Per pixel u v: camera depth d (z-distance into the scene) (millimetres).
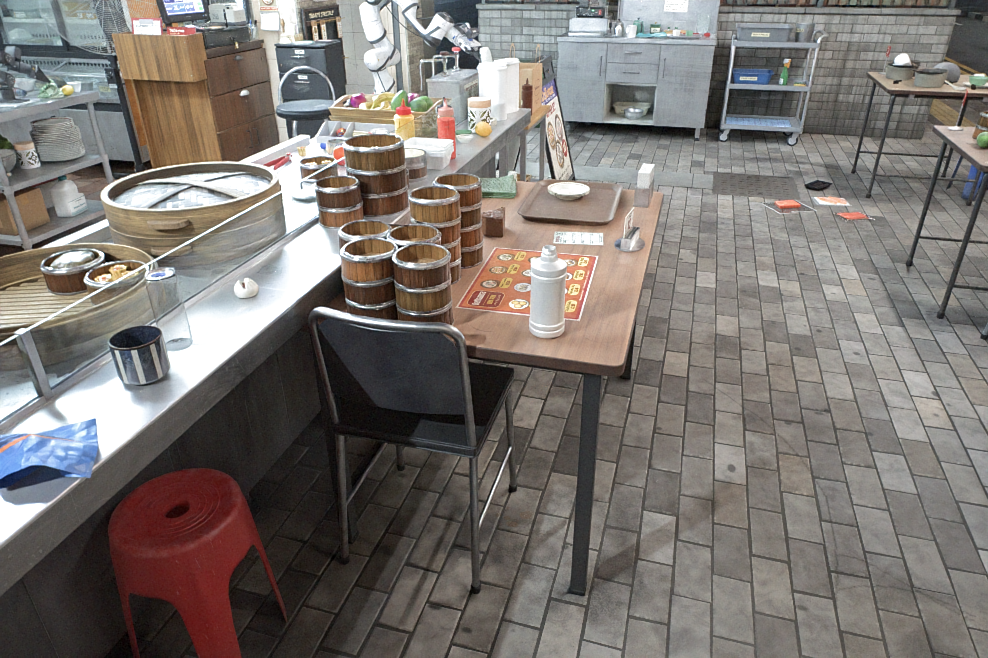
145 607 1742
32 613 1417
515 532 2091
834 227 4388
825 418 2590
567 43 6290
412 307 1555
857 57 6260
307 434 2521
